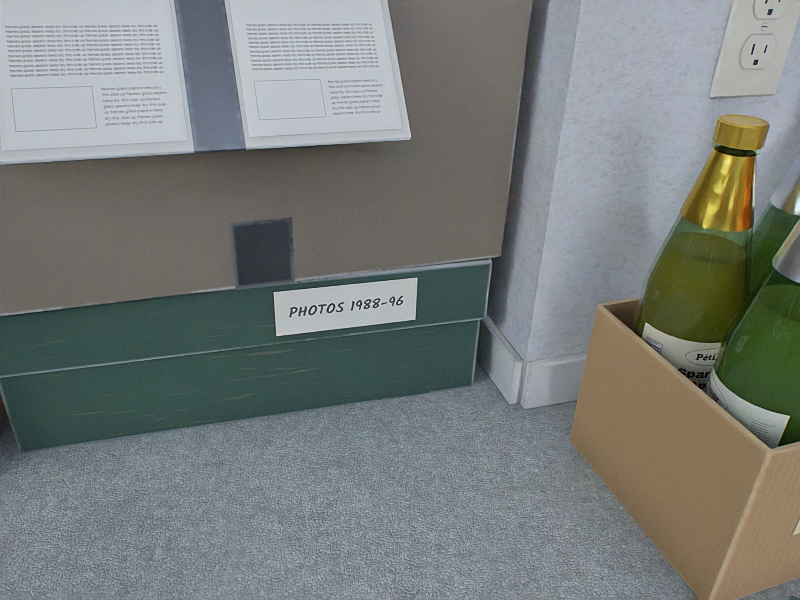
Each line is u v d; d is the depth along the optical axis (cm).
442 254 61.7
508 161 59.2
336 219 56.7
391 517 55.3
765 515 45.1
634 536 54.6
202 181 51.6
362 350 64.7
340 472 59.5
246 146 43.6
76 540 52.2
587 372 59.7
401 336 65.1
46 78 40.8
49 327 54.5
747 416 44.9
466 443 63.4
